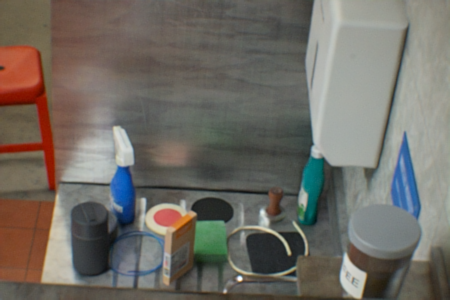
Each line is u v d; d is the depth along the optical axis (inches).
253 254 94.46
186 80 92.80
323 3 77.66
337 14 72.56
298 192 101.30
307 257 60.28
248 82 92.91
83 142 97.39
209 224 95.82
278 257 94.38
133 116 95.41
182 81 92.87
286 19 88.64
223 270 92.87
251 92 93.62
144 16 88.50
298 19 88.64
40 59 147.23
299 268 59.58
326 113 76.82
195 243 93.76
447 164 59.66
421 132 66.69
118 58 91.29
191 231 89.61
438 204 61.16
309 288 58.38
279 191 96.70
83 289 31.76
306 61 86.42
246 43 90.24
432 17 65.26
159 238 95.21
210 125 96.05
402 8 73.61
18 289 31.56
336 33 72.39
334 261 60.17
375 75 74.59
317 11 80.98
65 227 95.69
